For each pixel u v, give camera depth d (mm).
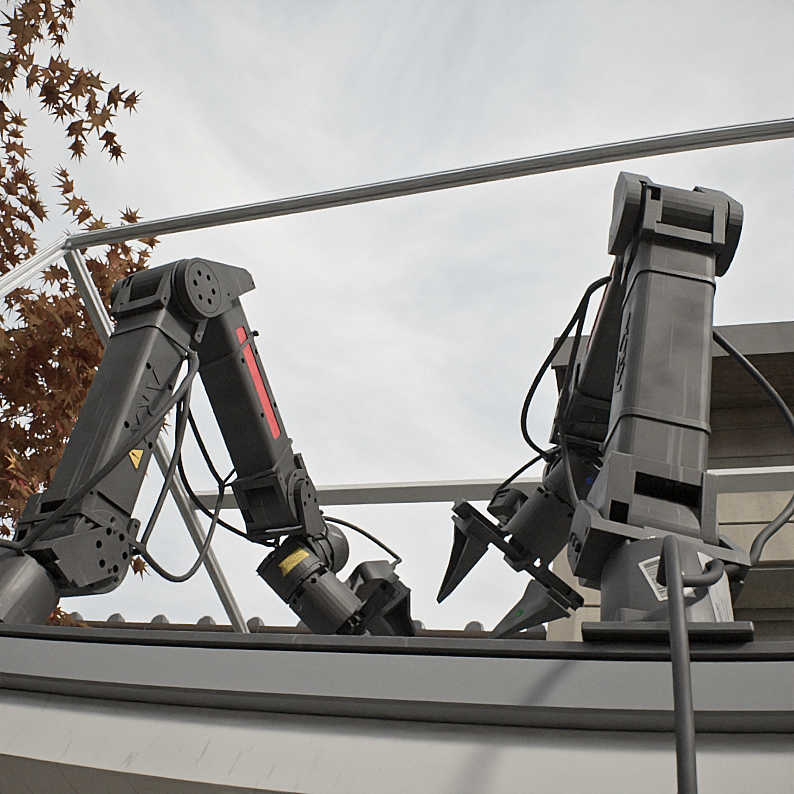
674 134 928
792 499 431
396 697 320
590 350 724
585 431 775
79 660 381
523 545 762
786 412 490
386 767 304
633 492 428
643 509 424
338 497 1375
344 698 326
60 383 2528
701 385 476
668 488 443
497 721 309
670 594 274
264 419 799
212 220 1124
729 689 286
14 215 2373
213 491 1454
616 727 295
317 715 335
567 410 763
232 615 1594
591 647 333
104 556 547
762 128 888
